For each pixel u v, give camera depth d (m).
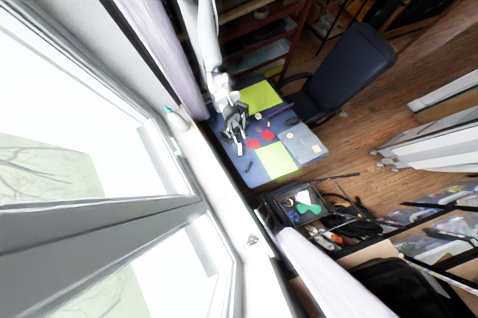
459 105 1.256
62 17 0.345
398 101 1.592
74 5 0.335
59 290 0.114
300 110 1.131
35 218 0.129
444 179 1.401
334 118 1.626
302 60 1.810
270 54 1.193
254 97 0.958
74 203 0.173
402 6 1.041
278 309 0.336
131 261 0.193
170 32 0.415
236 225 0.650
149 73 0.550
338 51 0.819
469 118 0.920
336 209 1.168
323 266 0.363
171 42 0.437
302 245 0.491
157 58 0.470
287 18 1.024
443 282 0.690
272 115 0.885
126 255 0.179
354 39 0.738
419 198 1.376
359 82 0.794
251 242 0.631
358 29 0.715
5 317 0.088
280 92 1.501
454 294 0.674
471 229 0.995
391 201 1.410
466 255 0.709
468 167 1.120
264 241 0.626
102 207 0.192
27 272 0.105
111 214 0.199
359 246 0.612
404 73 1.647
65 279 0.120
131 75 0.531
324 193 1.484
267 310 0.346
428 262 0.805
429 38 1.699
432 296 0.482
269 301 0.369
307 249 0.457
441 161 1.020
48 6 0.323
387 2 1.030
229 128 0.481
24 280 0.102
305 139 0.850
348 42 0.763
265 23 0.870
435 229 0.974
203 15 0.346
